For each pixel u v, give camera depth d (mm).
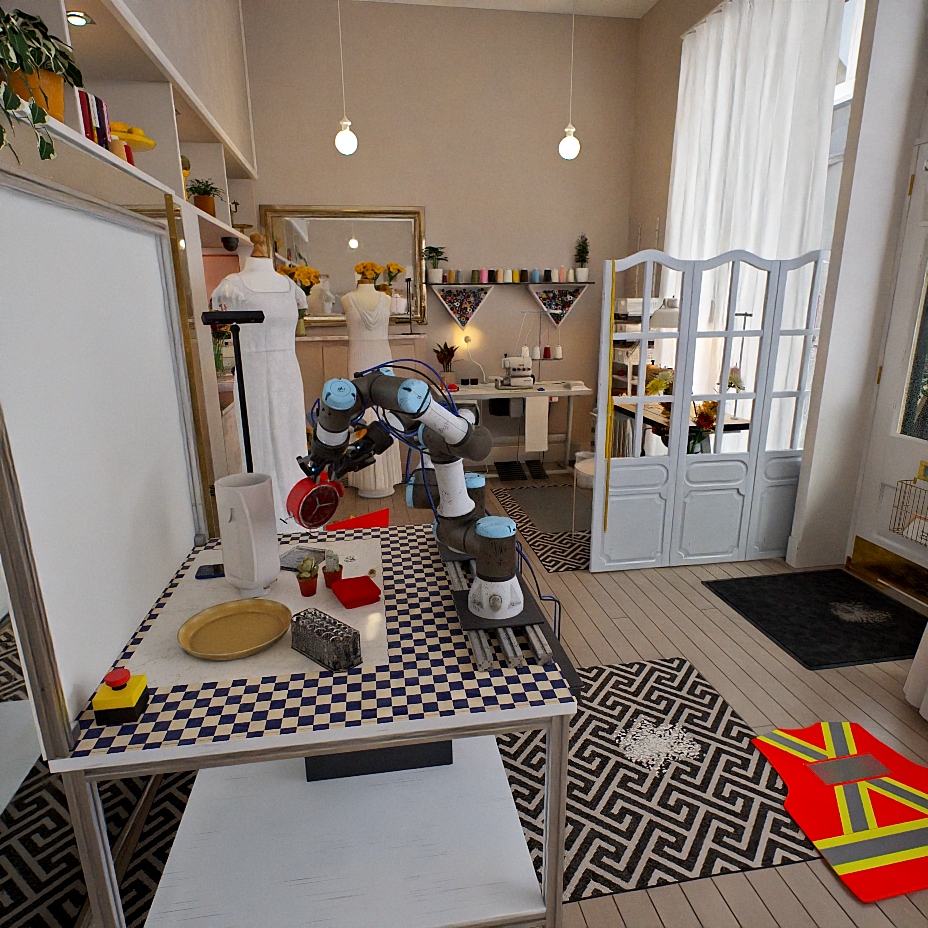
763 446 3283
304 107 4558
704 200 4003
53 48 1507
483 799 1555
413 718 1099
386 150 4726
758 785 1880
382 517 3755
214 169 3587
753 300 3584
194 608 1500
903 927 1460
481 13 4593
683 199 4265
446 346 5007
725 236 3776
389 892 1314
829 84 2905
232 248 4003
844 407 3165
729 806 1804
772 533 3444
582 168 5004
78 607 1141
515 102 4791
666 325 3819
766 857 1639
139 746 1038
